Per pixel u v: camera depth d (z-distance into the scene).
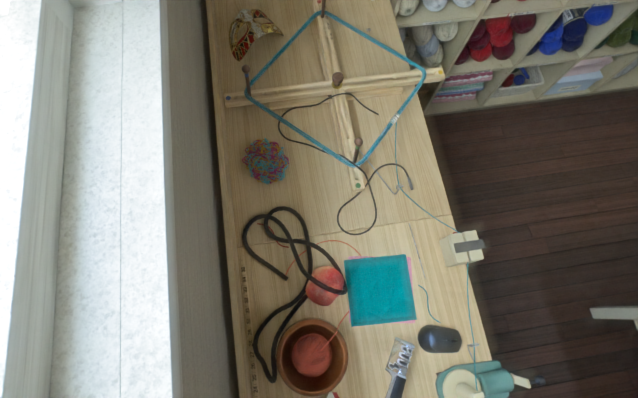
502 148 2.024
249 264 0.926
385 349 0.870
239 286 0.887
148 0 0.503
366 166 1.018
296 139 1.040
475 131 2.054
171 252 0.409
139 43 0.480
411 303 0.903
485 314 1.742
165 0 0.536
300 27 1.166
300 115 1.064
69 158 0.426
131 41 0.481
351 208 0.979
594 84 2.012
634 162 2.016
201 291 0.685
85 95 0.454
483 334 0.885
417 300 0.907
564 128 2.074
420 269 0.932
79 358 0.359
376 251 0.944
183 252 0.612
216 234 0.891
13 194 0.351
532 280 1.798
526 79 2.014
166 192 0.422
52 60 0.431
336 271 0.864
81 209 0.407
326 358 0.782
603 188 1.962
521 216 1.902
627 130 2.079
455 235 0.878
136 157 0.429
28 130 0.373
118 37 0.482
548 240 1.864
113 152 0.430
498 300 1.764
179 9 0.835
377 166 1.019
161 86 0.460
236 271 0.876
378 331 0.882
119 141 0.435
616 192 1.957
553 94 2.032
